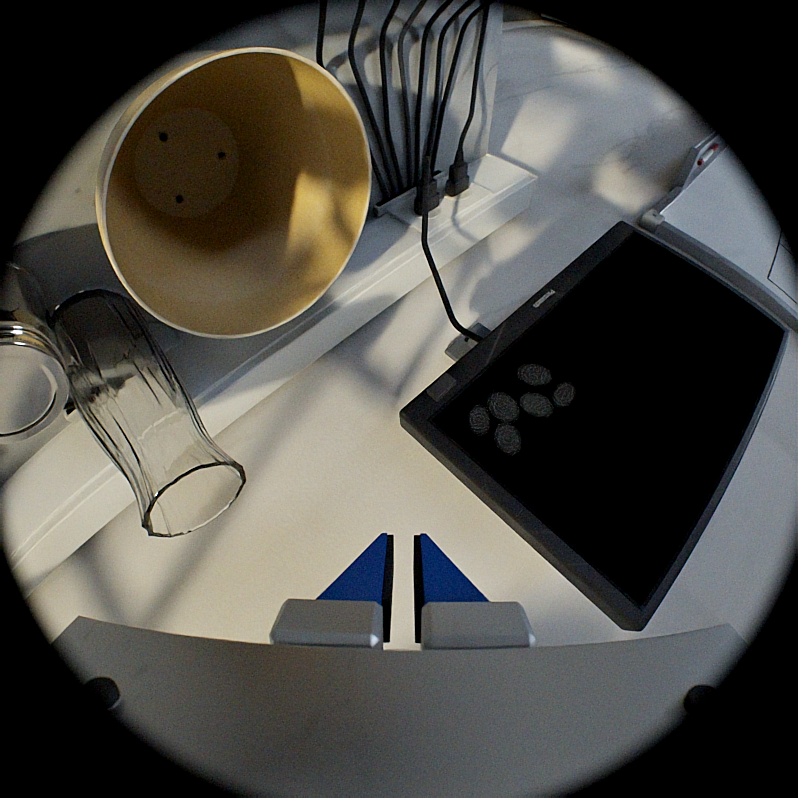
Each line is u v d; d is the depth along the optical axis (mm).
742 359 264
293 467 365
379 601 80
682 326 281
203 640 57
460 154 404
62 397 192
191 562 324
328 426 385
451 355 413
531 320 288
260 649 56
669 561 200
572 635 285
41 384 178
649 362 265
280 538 333
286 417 392
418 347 429
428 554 101
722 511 324
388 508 342
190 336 364
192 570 321
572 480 226
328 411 393
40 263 224
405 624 296
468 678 51
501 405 253
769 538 307
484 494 230
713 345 271
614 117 721
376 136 362
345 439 377
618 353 270
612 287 302
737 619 276
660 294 298
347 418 388
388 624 87
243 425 389
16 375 163
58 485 289
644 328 281
